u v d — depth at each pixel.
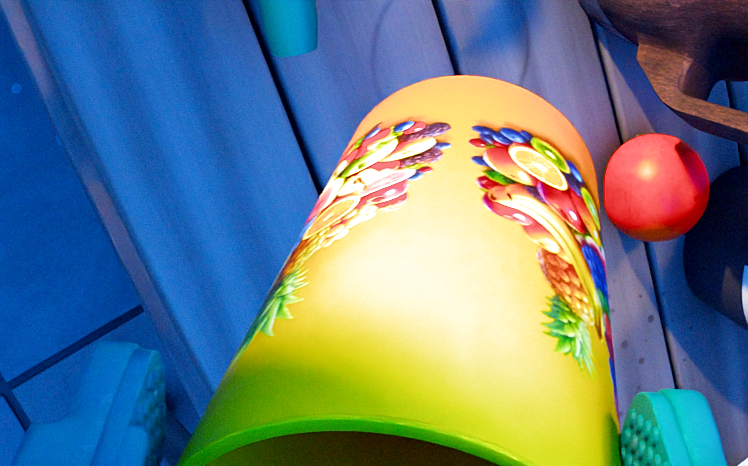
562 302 0.188
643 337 0.616
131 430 0.149
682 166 0.529
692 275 0.610
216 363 0.474
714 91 0.591
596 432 0.169
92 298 1.307
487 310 0.174
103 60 0.411
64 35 0.400
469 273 0.182
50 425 0.147
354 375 0.158
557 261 0.198
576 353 0.180
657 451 0.160
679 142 0.541
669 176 0.526
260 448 0.216
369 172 0.220
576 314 0.190
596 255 0.220
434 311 0.171
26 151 1.214
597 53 0.540
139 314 1.348
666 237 0.544
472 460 0.239
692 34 0.452
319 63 0.461
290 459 0.224
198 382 1.084
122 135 0.424
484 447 0.147
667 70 0.466
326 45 0.460
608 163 0.551
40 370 1.301
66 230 1.266
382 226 0.196
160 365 0.173
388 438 0.244
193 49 0.429
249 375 0.170
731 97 0.604
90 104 0.413
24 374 1.291
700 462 0.153
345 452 0.236
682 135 0.587
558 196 0.219
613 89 0.553
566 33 0.526
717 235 0.585
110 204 0.985
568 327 0.184
